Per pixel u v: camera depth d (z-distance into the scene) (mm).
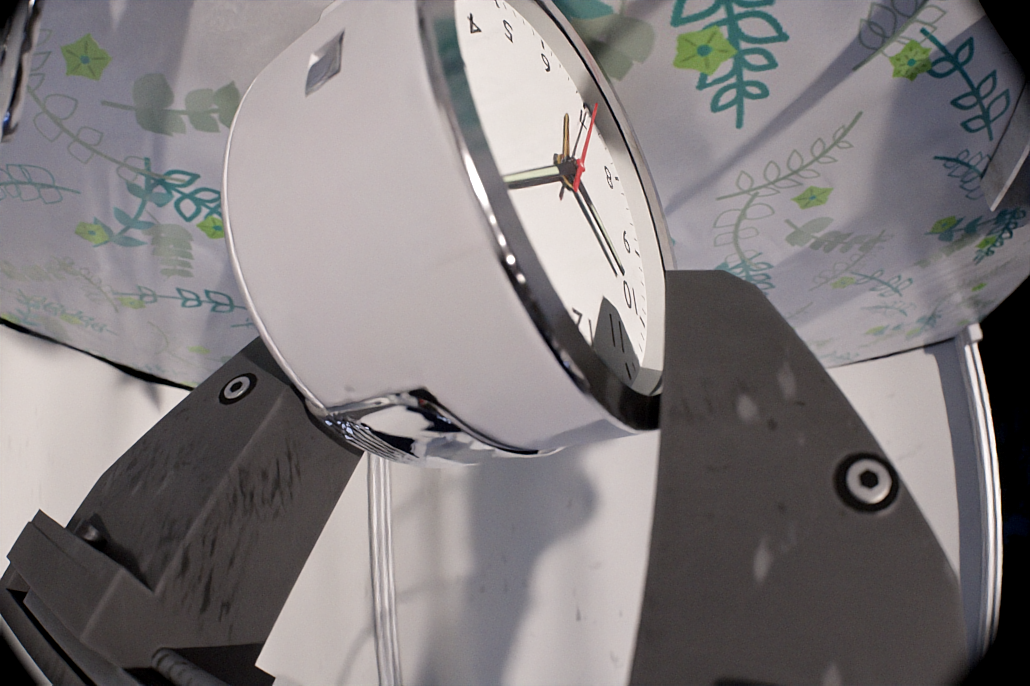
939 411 409
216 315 274
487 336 60
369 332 65
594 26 116
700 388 62
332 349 70
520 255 55
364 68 55
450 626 561
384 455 88
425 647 581
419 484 661
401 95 53
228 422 77
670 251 128
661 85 136
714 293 77
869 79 121
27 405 267
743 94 137
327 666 492
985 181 153
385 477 641
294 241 64
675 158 169
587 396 64
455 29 56
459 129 51
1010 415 1843
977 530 341
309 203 61
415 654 583
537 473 599
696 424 57
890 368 452
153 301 250
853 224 207
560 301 61
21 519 236
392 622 573
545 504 582
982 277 263
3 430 245
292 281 67
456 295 58
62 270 203
